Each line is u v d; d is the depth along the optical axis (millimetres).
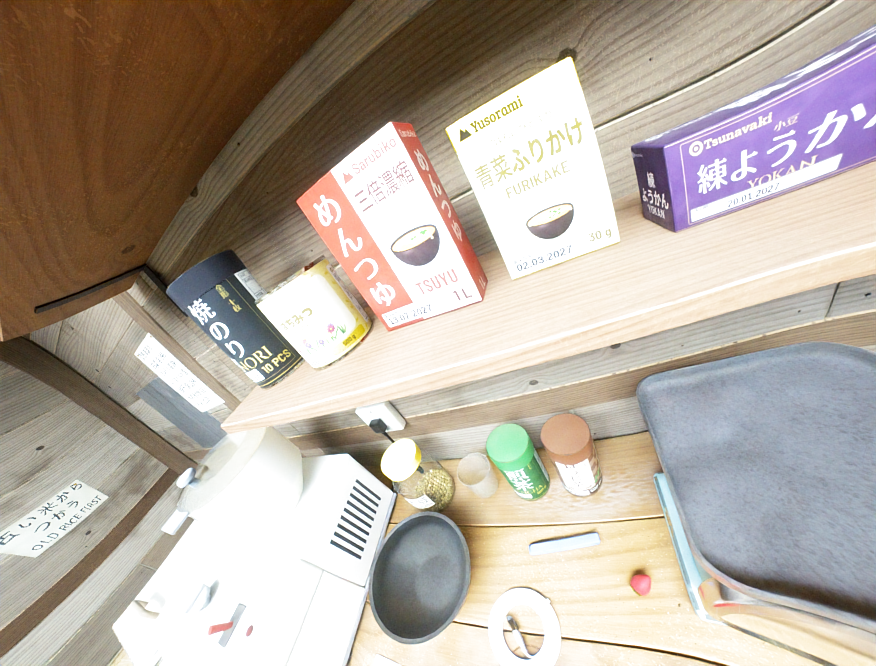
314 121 285
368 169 185
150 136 211
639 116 226
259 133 302
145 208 307
